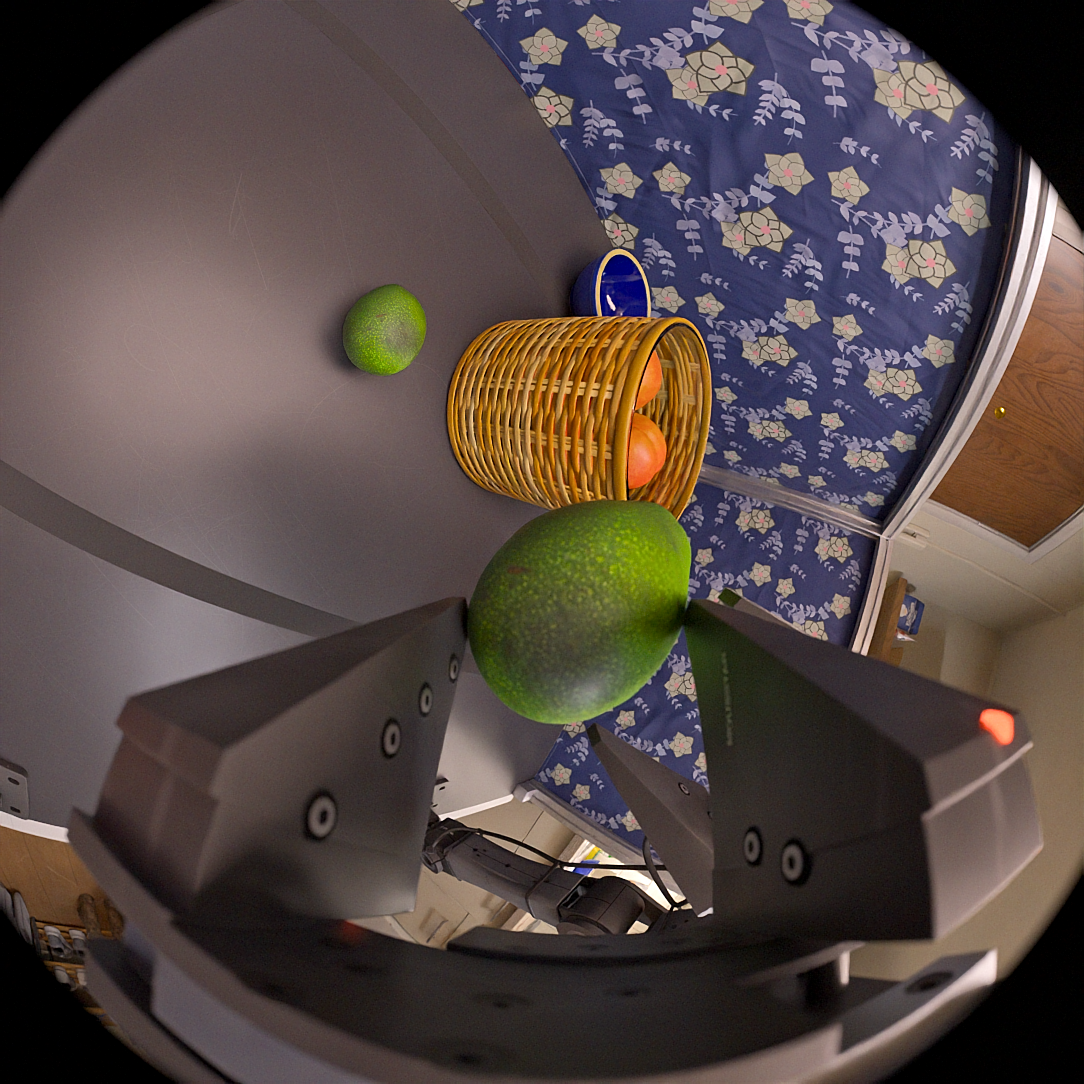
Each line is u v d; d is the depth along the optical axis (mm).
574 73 182
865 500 636
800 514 799
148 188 72
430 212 253
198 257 137
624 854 686
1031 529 397
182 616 218
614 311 475
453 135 216
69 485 119
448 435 377
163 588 200
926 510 724
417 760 73
